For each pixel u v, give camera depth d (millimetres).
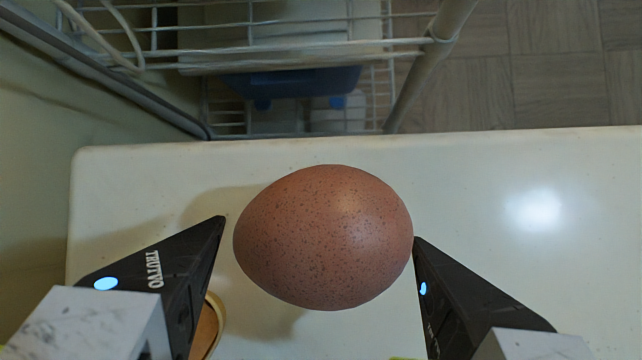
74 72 371
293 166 252
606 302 232
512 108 1175
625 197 237
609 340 229
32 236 336
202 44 500
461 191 244
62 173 375
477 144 247
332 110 837
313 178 128
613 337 229
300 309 242
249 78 573
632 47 1172
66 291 75
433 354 115
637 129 244
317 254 115
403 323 237
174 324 90
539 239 238
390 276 124
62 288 76
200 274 111
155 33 349
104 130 444
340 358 237
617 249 234
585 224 237
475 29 1209
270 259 124
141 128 527
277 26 491
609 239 235
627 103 1155
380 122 1195
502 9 1210
